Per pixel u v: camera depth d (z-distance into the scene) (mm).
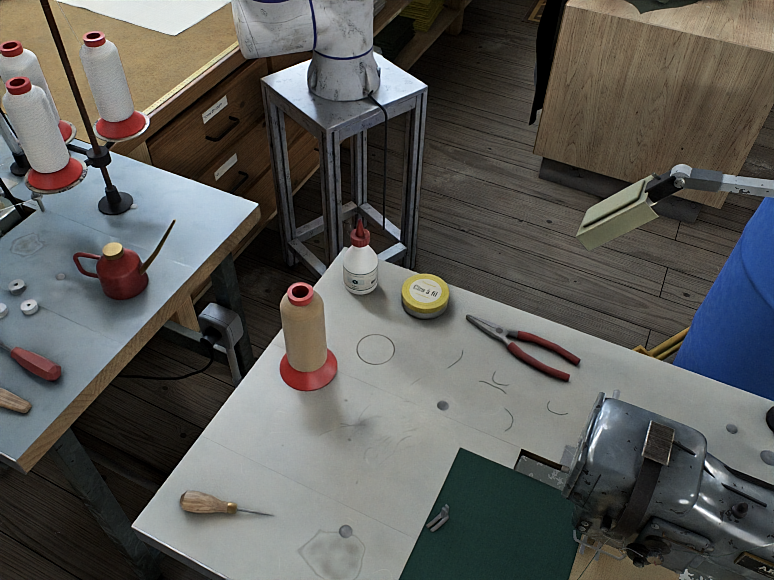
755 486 700
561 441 988
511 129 2953
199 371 1548
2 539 1685
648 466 675
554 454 973
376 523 898
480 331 1126
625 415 724
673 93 2229
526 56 3394
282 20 1551
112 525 1334
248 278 2314
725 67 2100
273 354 1084
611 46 2216
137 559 1476
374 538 884
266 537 882
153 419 1930
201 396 1987
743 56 2055
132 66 1681
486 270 2364
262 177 2187
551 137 2549
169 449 1867
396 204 2594
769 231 1407
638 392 1049
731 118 2198
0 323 1115
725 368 1589
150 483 1698
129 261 1132
